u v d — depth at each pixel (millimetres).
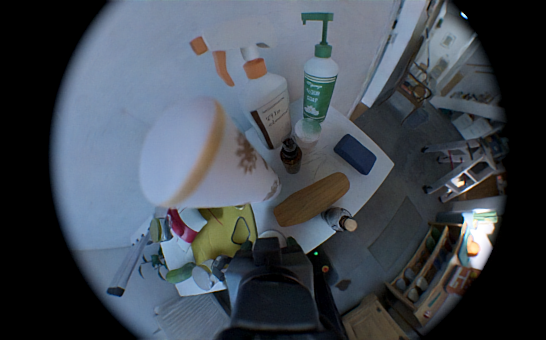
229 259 173
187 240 172
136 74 68
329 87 169
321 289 361
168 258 179
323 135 270
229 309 508
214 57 76
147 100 108
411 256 443
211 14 77
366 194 193
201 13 68
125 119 91
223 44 65
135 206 205
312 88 180
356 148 215
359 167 204
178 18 55
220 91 201
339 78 397
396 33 375
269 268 70
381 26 202
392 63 620
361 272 557
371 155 200
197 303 342
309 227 191
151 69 82
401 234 590
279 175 247
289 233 192
